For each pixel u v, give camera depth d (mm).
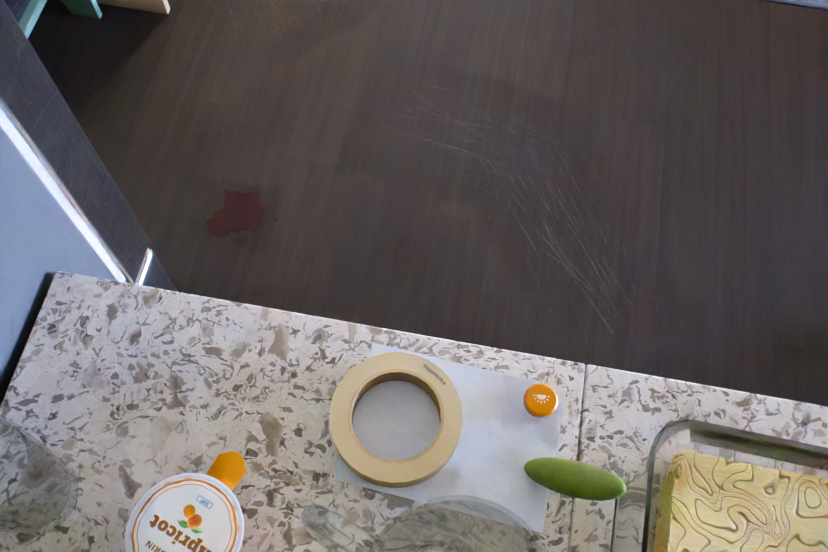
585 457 676
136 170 1855
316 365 707
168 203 1819
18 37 638
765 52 2041
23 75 654
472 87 1976
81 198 786
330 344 715
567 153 1897
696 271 1770
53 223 741
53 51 1999
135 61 1991
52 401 688
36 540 639
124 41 2017
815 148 1916
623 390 702
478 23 2064
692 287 1753
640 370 1668
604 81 1991
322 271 1753
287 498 657
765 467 636
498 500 659
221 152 1880
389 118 1931
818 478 629
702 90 1985
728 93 1982
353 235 1792
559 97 1967
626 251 1788
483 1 2097
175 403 690
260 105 1940
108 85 1958
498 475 668
